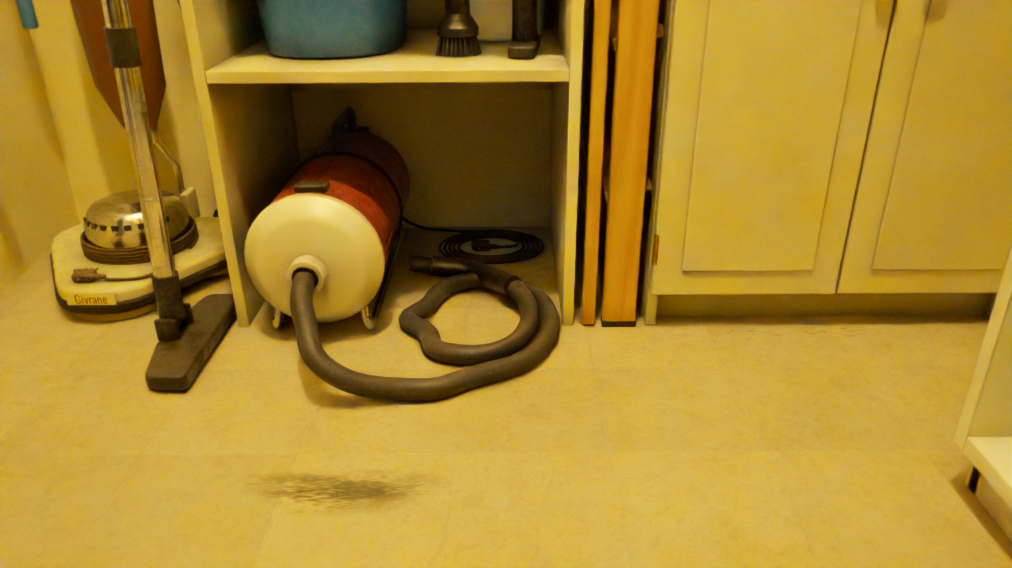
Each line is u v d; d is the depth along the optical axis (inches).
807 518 34.98
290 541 33.88
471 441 40.14
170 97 62.19
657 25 42.76
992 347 32.89
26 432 41.09
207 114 45.01
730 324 51.22
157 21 59.66
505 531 34.34
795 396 43.67
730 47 42.53
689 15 41.94
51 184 62.69
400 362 47.16
